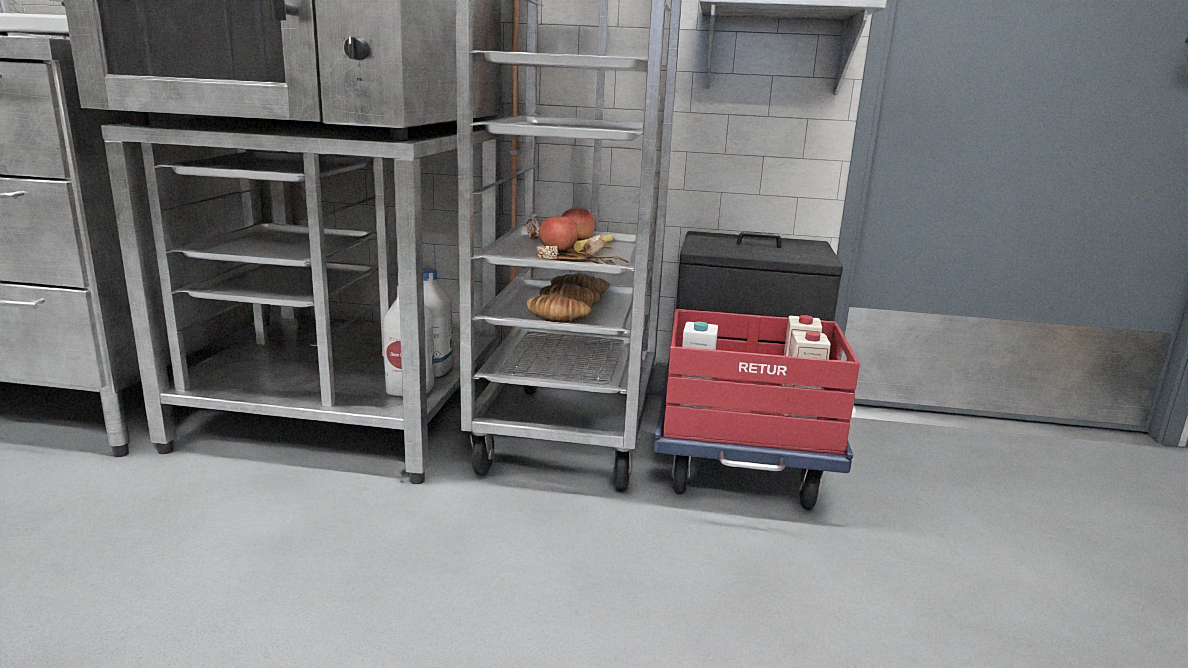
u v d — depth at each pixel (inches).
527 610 52.08
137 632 48.43
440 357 74.05
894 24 75.27
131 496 63.38
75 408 78.64
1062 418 84.76
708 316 70.44
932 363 84.96
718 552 59.52
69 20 56.94
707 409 61.86
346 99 55.70
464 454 72.93
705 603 53.62
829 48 74.92
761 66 76.33
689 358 60.64
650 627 51.01
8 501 61.86
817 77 75.88
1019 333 82.58
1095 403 83.68
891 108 77.64
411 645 48.42
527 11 75.11
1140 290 79.48
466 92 56.80
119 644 47.37
